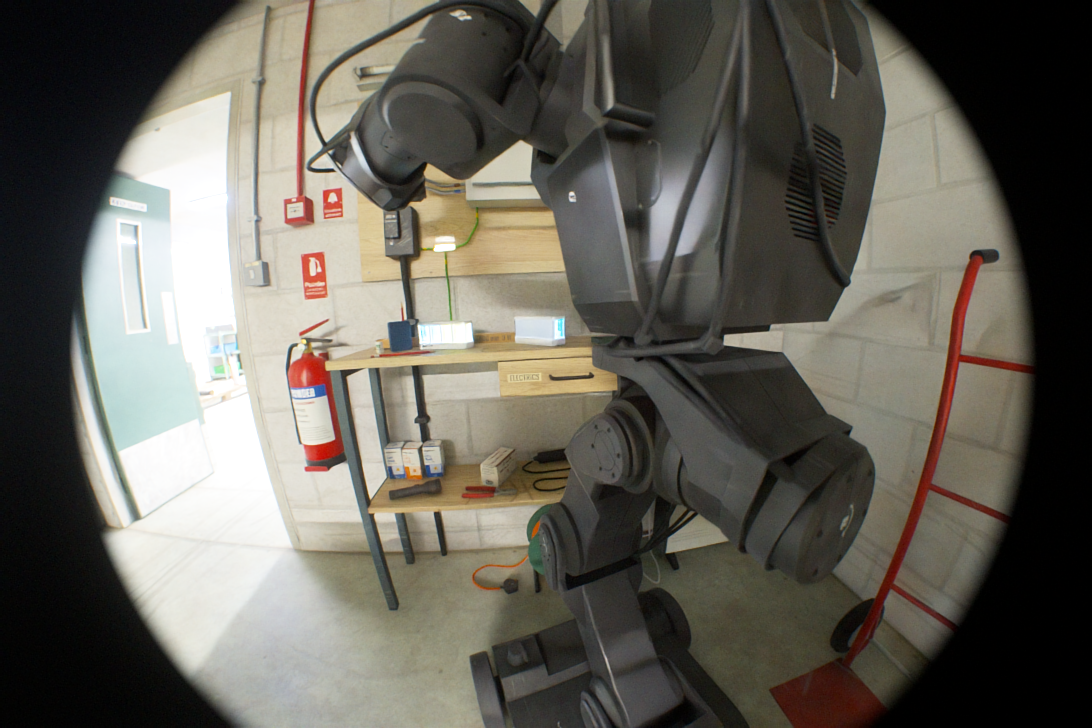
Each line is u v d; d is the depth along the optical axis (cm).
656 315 26.2
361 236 100.8
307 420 95.5
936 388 66.8
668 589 105.0
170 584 87.3
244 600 90.4
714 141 16.5
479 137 23.0
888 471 81.1
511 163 91.2
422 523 125.2
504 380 85.1
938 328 65.5
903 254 73.4
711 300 20.4
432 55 18.6
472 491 99.5
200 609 81.2
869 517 86.4
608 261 27.5
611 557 56.1
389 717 62.2
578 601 55.5
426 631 90.2
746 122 14.2
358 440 115.8
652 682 47.3
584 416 124.2
